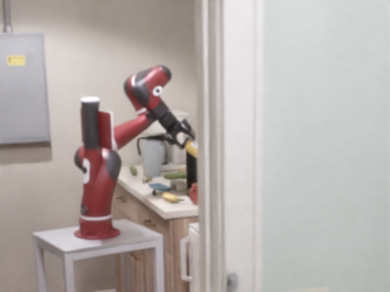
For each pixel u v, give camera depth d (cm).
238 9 157.1
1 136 482.2
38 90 482.5
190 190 417.0
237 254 170.6
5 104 478.2
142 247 397.9
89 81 500.8
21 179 502.3
